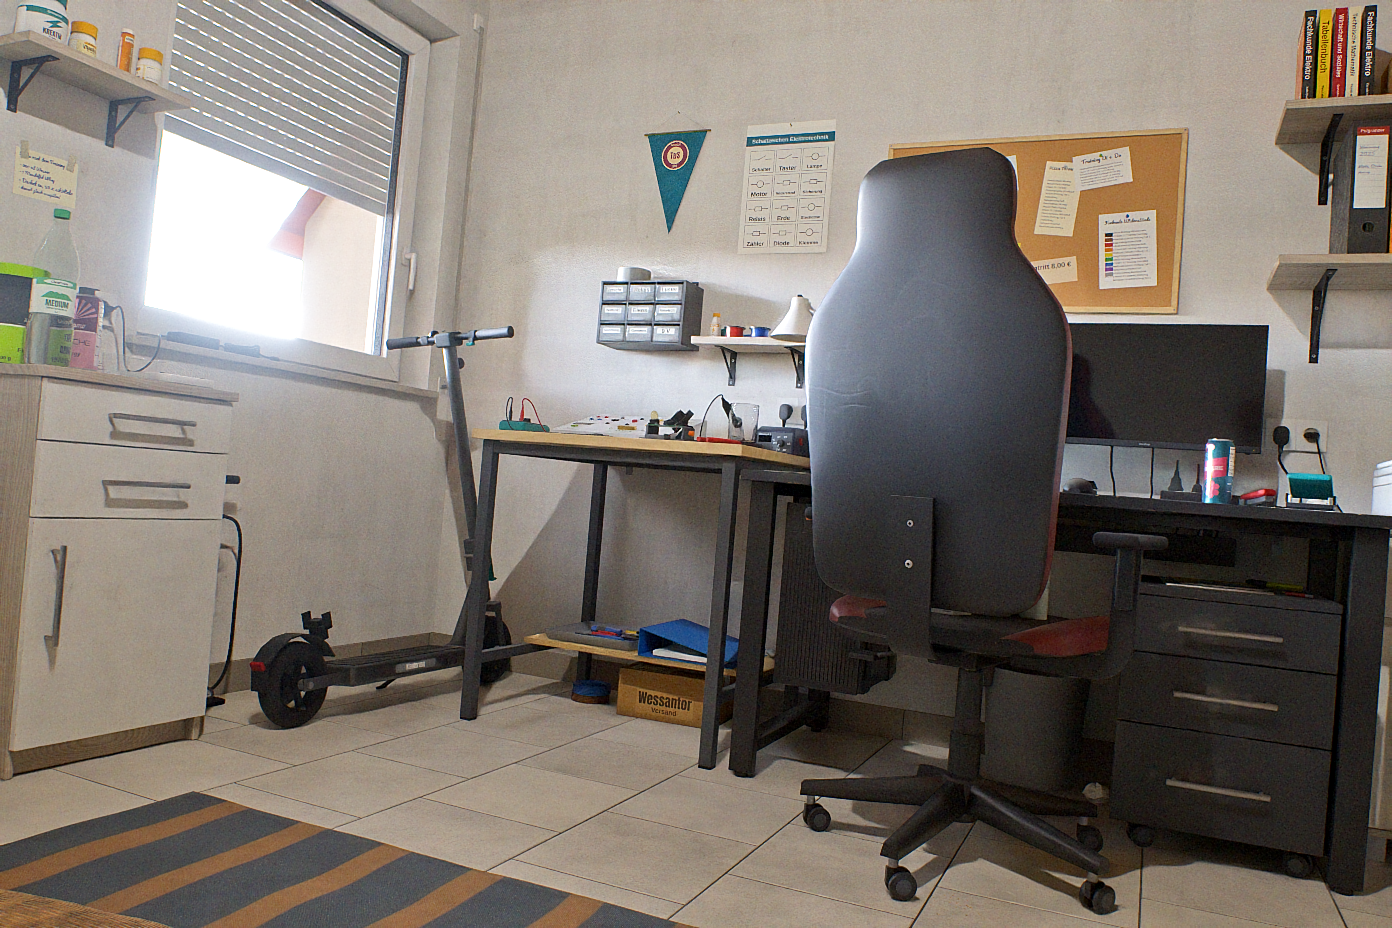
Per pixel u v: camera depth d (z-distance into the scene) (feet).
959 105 9.986
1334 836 6.452
